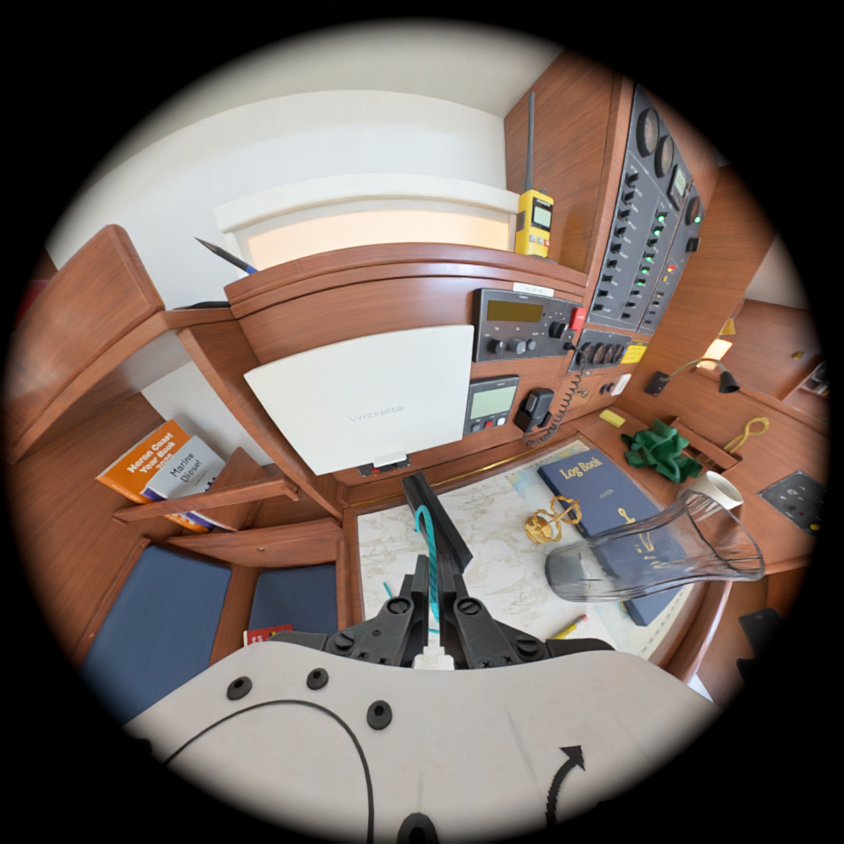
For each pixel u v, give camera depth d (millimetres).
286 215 146
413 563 212
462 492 297
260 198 109
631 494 204
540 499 265
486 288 143
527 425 297
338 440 195
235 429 360
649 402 341
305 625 310
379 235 208
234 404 112
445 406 204
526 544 208
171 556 184
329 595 385
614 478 239
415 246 116
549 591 152
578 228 130
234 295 96
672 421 279
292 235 169
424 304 158
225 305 98
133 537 134
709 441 183
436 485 324
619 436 345
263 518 296
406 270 129
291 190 117
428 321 172
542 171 114
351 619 154
